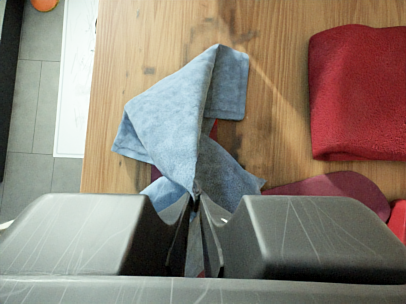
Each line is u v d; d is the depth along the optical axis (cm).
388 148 18.7
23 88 108.4
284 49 21.7
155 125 15.6
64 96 106.5
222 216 7.4
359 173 20.6
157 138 15.0
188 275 15.4
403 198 20.3
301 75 21.5
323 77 19.0
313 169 20.8
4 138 105.1
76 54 107.5
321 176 20.5
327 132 19.1
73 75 106.9
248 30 22.1
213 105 20.7
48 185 104.6
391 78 19.1
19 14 108.9
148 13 22.8
